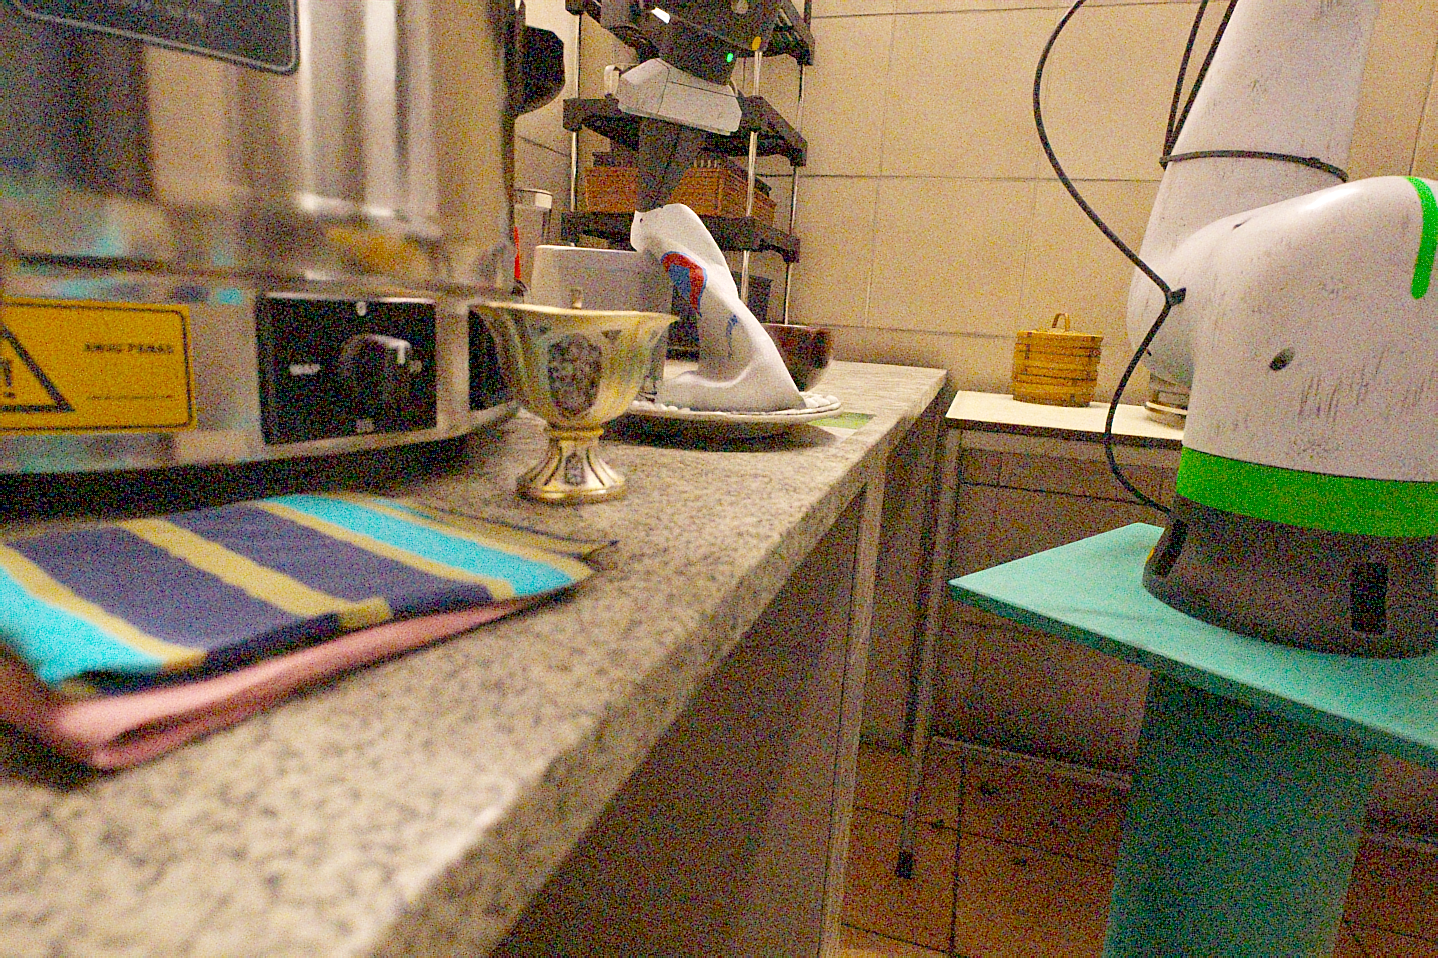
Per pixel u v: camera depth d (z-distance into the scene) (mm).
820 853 704
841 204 1635
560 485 360
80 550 236
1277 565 443
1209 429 474
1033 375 1428
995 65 1510
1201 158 598
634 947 781
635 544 306
